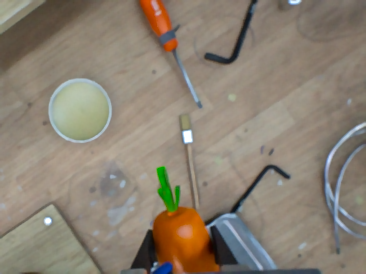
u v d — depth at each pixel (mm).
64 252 615
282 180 602
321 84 589
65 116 576
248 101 598
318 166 597
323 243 604
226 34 593
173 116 607
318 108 591
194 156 609
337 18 581
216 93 600
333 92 588
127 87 609
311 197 601
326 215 601
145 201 619
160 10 570
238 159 605
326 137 593
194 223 263
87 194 624
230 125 602
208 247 265
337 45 584
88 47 609
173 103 606
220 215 612
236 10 590
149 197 618
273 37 589
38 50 614
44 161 626
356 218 598
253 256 610
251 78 595
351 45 582
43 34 612
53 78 616
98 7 604
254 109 598
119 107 612
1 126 627
